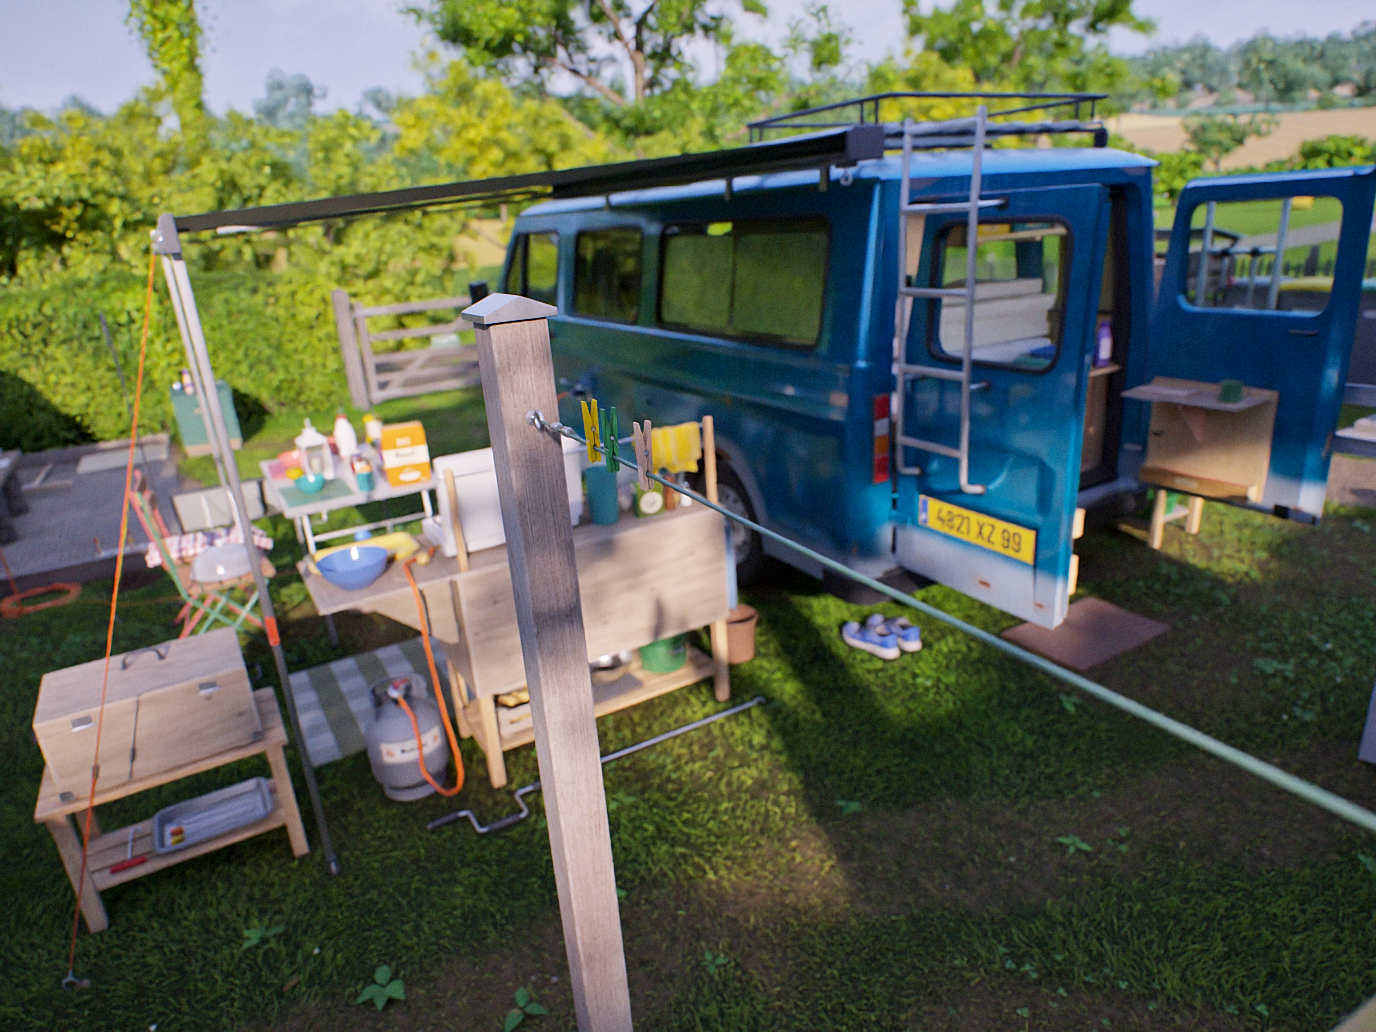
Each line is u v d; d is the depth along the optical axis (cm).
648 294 449.9
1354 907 221.2
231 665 247.7
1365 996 198.7
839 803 273.2
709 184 404.5
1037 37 3050.1
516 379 114.3
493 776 293.7
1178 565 429.0
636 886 247.1
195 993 222.0
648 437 88.9
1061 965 212.2
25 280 908.7
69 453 819.3
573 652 129.8
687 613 316.2
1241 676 329.7
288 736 335.2
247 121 1421.7
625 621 303.2
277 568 511.0
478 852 265.2
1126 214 380.9
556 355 563.4
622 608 301.1
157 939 240.4
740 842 260.6
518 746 318.1
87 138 1036.1
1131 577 419.6
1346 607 376.0
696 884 246.3
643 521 302.2
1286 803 261.5
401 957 228.5
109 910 252.4
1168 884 234.4
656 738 314.3
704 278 407.0
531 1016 208.7
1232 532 464.3
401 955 229.2
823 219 347.4
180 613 457.0
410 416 916.9
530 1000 213.1
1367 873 233.3
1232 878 234.9
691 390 423.5
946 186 317.3
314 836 277.6
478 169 1590.6
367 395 1053.1
